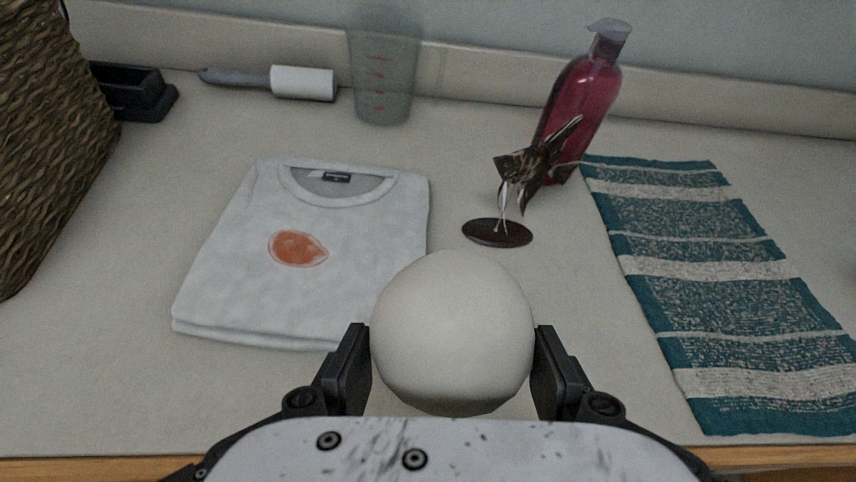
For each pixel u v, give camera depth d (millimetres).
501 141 673
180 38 631
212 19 611
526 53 681
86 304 393
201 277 398
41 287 398
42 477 302
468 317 128
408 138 642
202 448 329
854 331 511
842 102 776
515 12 638
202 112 611
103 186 491
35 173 405
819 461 397
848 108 788
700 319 484
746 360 454
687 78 722
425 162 609
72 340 369
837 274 577
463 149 644
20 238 389
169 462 319
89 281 409
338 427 83
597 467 73
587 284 499
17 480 300
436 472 71
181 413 343
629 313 479
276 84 629
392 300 140
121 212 470
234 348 386
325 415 107
